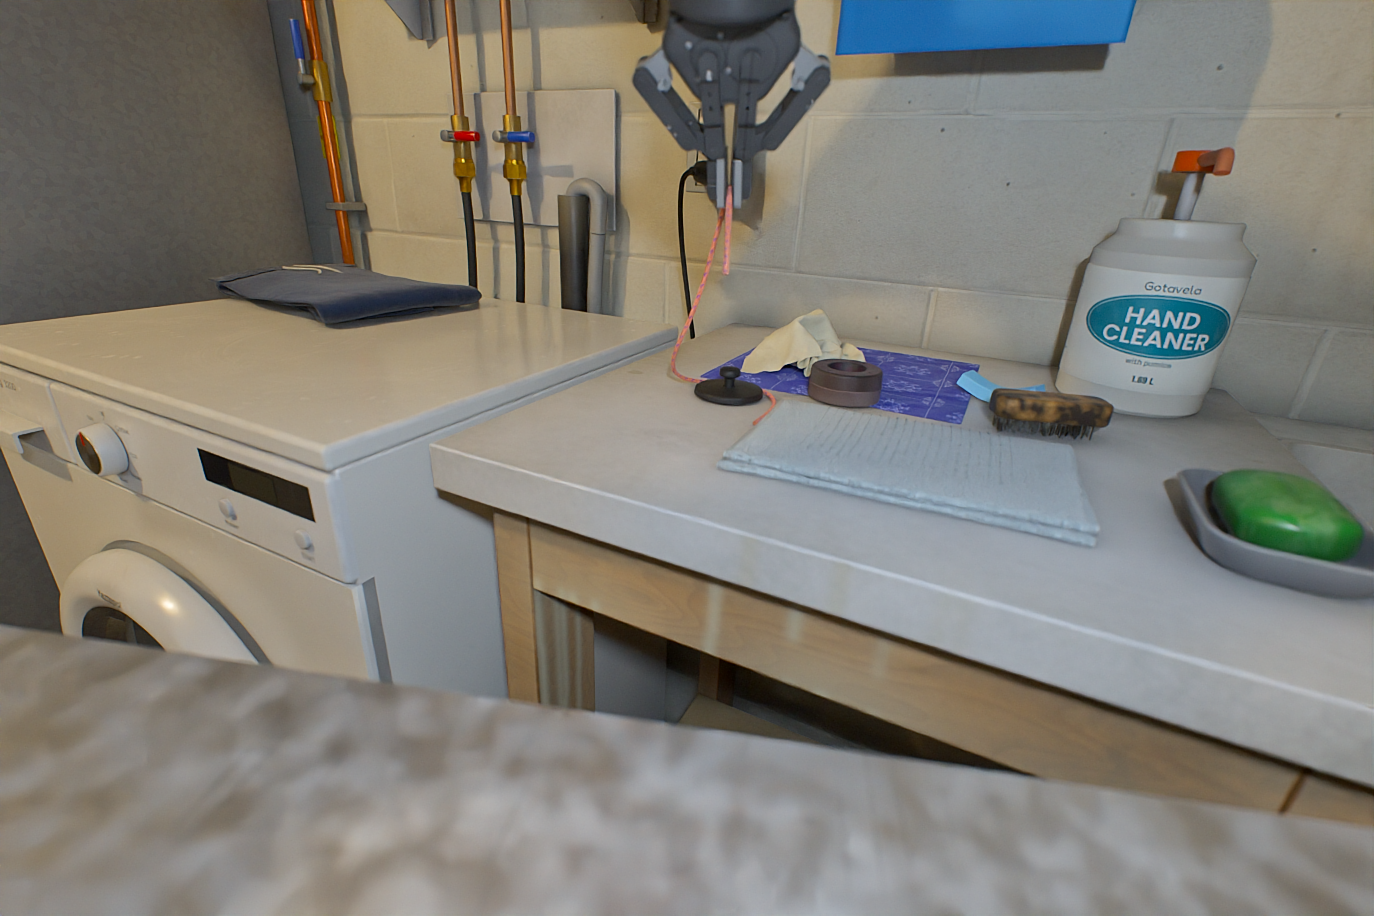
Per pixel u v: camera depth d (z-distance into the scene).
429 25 1.050
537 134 1.022
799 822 0.227
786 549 0.368
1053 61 0.709
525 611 0.544
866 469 0.445
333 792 0.230
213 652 0.618
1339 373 0.686
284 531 0.529
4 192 0.877
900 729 1.096
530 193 1.065
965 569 0.351
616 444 0.498
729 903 0.200
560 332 0.860
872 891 0.205
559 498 0.439
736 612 0.439
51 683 0.272
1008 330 0.817
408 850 0.211
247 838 0.213
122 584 0.644
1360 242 0.645
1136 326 0.599
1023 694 0.363
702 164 0.845
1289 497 0.364
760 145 0.429
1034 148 0.743
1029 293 0.795
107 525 0.715
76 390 0.634
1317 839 0.229
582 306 1.047
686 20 0.371
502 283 1.170
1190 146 0.680
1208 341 0.587
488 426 0.522
